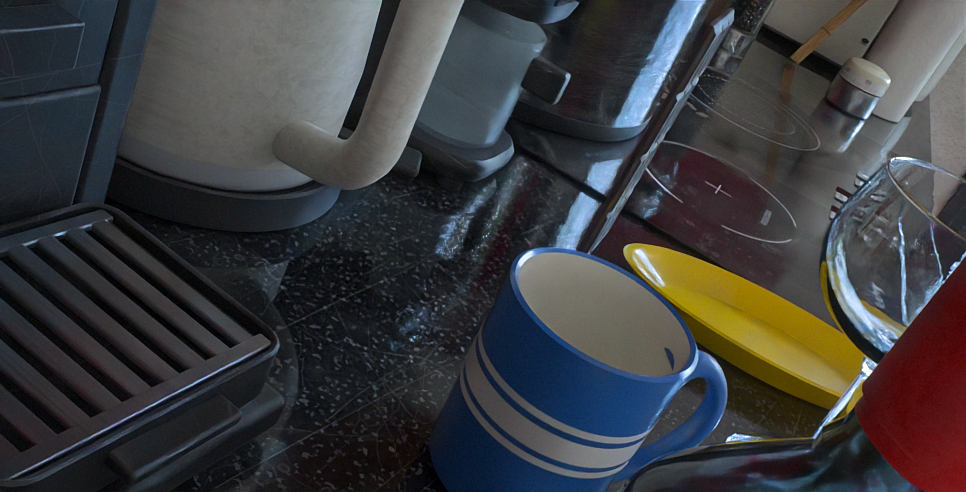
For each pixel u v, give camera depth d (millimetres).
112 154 397
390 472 415
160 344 350
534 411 380
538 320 372
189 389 339
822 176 997
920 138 1342
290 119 497
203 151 488
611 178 764
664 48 781
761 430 563
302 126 496
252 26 460
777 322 665
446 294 544
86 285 360
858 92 1263
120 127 392
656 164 830
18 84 336
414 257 561
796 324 665
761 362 591
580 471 393
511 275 392
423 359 488
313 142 486
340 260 528
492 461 397
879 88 1260
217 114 478
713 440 535
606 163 785
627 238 698
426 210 612
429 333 508
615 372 365
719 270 667
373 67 637
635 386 369
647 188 778
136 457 309
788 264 770
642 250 644
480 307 547
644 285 431
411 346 492
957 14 1269
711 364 416
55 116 359
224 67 466
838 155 1085
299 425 416
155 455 312
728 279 667
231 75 468
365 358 470
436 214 613
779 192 901
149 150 485
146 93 472
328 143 482
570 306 443
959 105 1652
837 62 1454
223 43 460
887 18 1329
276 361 442
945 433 201
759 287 669
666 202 771
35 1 321
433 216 609
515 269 395
